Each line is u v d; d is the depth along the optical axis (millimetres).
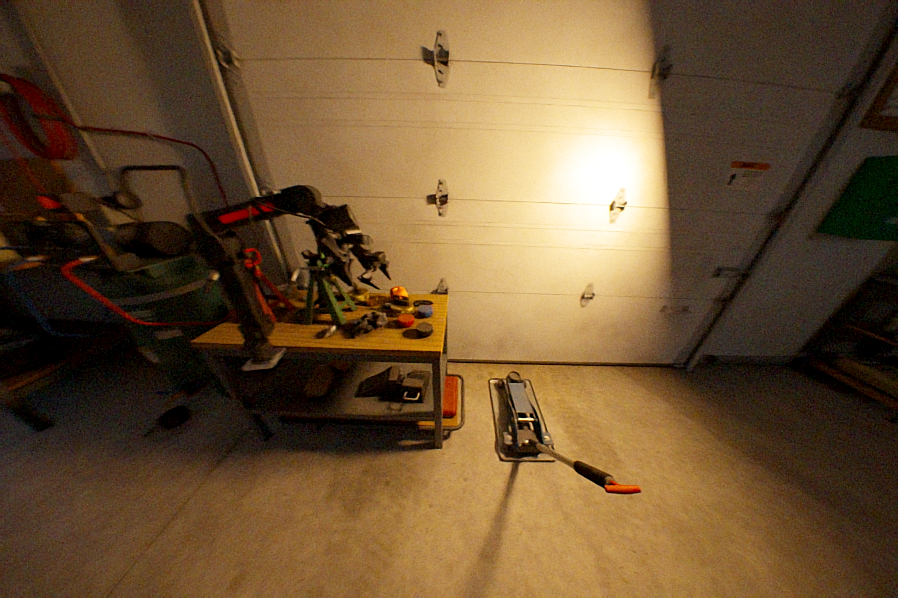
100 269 830
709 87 864
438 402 905
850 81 831
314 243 1197
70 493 820
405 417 959
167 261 941
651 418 1240
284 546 745
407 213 1120
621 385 1457
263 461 985
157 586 638
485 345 1526
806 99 869
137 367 1446
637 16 774
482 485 938
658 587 681
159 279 947
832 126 908
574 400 1344
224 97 869
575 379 1497
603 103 899
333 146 983
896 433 1142
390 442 1089
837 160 1015
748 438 1134
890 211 971
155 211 1167
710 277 1269
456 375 1377
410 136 964
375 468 983
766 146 954
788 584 673
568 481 957
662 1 753
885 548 734
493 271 1267
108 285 874
